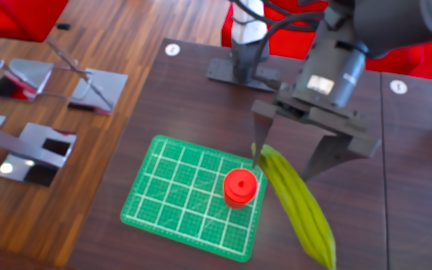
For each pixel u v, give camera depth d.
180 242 0.468
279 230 0.472
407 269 0.440
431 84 0.598
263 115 0.198
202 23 2.127
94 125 1.746
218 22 2.127
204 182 0.511
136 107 0.592
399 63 0.736
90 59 1.993
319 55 0.208
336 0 0.209
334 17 0.193
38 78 1.911
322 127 0.216
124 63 1.968
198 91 0.606
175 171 0.522
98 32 2.113
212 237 0.468
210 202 0.494
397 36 0.155
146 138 0.558
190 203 0.494
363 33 0.175
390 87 0.598
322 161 0.230
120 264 0.455
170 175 0.519
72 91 1.869
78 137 1.710
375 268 0.442
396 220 0.474
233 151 0.540
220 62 0.628
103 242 0.471
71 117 1.777
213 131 0.561
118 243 0.470
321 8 0.951
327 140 0.250
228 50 0.657
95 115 1.779
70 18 2.191
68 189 1.563
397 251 0.452
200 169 0.523
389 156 0.527
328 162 0.226
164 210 0.490
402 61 0.724
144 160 0.534
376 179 0.507
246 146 0.544
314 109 0.188
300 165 0.523
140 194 0.504
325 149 0.237
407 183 0.502
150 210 0.491
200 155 0.535
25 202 1.536
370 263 0.446
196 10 2.194
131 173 0.525
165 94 0.605
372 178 0.508
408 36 0.150
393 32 0.155
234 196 0.344
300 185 0.242
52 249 1.422
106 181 0.519
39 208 1.519
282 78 0.616
